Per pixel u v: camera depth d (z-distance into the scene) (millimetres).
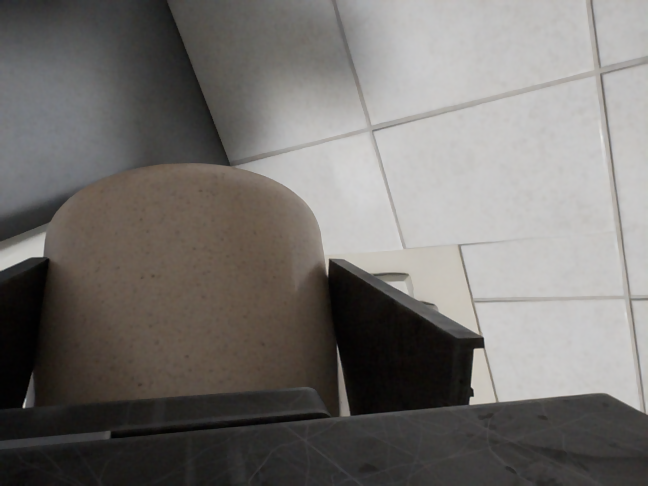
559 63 278
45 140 304
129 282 100
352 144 366
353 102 351
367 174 371
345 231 405
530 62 285
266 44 365
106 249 104
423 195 356
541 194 314
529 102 294
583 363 351
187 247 104
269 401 57
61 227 113
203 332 97
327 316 124
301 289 116
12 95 290
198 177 113
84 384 92
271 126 396
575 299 336
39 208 297
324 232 417
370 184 374
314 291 121
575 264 323
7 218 281
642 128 272
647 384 335
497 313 368
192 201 109
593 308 330
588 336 341
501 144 313
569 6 264
